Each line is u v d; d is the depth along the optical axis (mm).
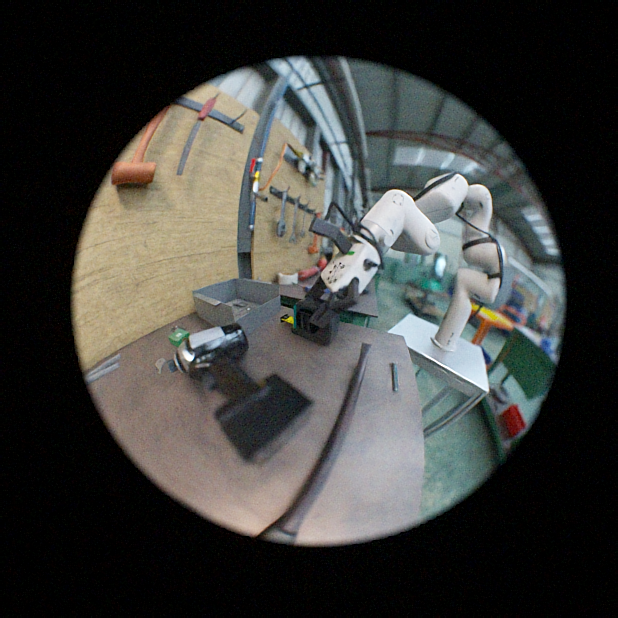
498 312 725
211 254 334
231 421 65
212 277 359
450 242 4293
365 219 201
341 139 1207
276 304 364
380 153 2394
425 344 391
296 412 87
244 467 53
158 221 144
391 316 2336
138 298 139
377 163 2967
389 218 179
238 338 184
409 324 533
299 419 87
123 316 98
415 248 207
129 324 114
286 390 107
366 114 983
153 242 151
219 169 226
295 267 877
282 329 305
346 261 210
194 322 269
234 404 80
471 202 167
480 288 228
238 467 51
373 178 4049
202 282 327
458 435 331
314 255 1123
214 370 120
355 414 131
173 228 191
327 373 199
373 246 217
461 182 129
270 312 343
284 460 72
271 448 63
